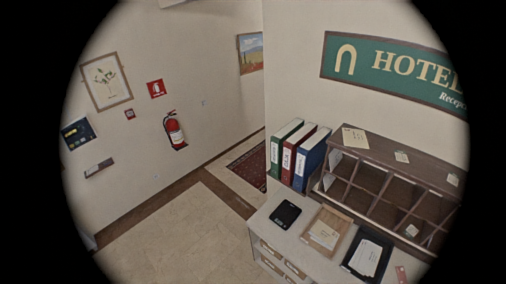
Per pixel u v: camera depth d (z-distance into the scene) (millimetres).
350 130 910
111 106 1679
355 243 1128
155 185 2464
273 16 945
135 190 2247
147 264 1801
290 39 952
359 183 880
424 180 626
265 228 1252
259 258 1792
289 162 1006
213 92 2627
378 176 911
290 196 1465
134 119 1933
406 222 866
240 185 2722
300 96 1093
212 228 2180
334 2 720
